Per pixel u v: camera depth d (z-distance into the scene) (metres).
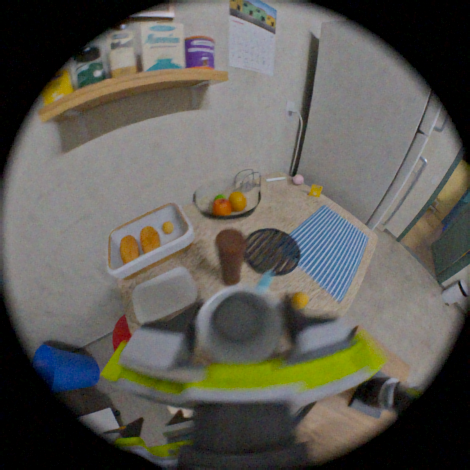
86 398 0.325
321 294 0.356
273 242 0.481
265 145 0.679
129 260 0.364
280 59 0.348
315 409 0.183
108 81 0.125
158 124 0.343
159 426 0.369
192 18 0.125
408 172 0.336
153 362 0.057
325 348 0.070
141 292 0.341
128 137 0.308
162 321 0.096
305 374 0.056
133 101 0.245
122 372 0.050
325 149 0.647
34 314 0.241
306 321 0.091
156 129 0.350
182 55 0.174
